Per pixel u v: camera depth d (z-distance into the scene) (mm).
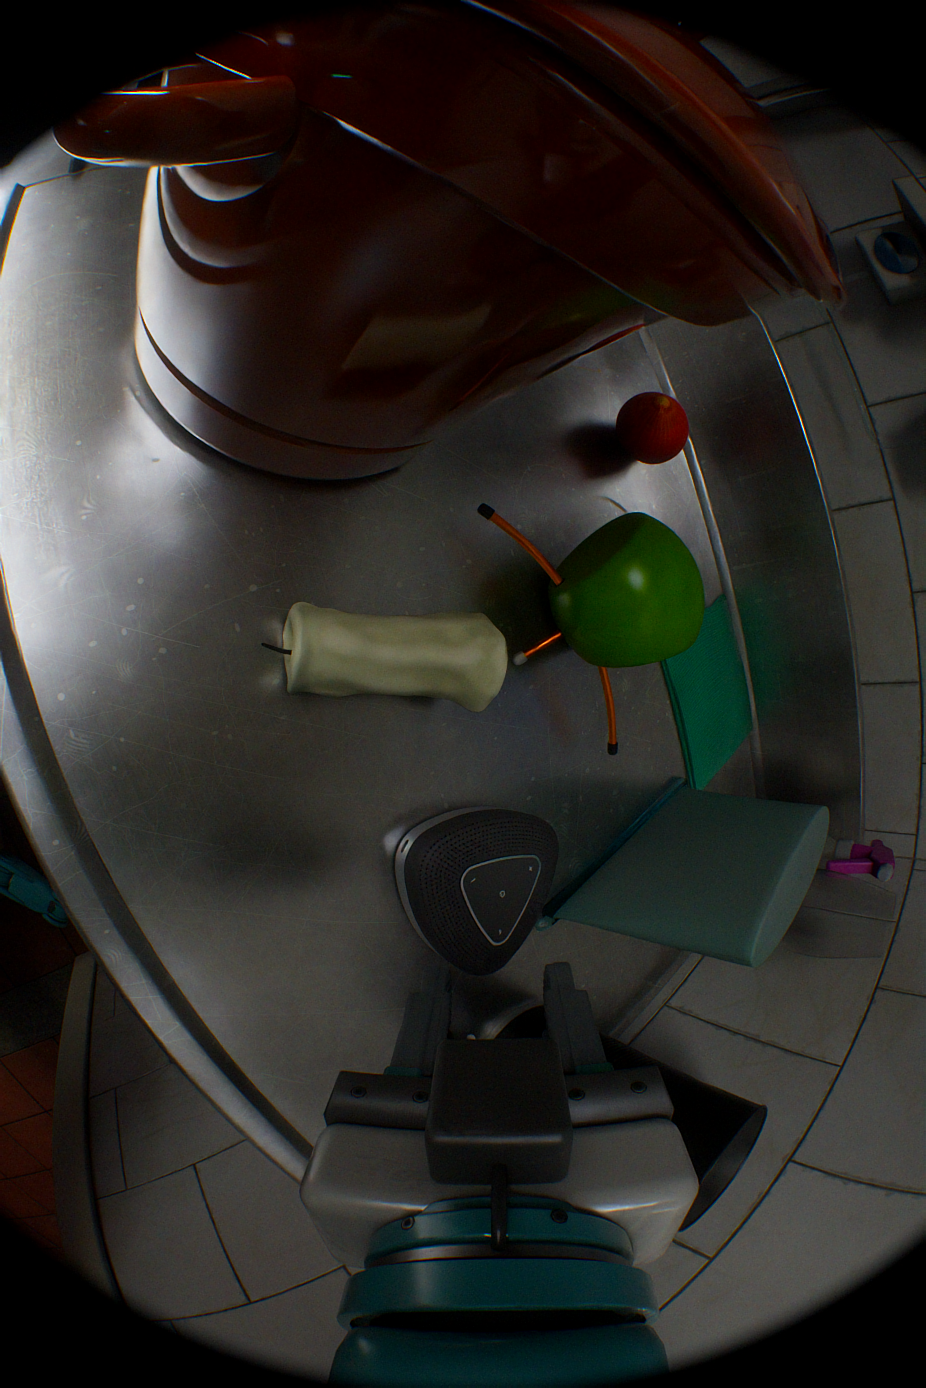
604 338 147
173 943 209
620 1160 80
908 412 320
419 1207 70
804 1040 319
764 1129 254
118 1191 253
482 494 335
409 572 300
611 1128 92
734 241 71
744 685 565
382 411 181
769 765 581
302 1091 240
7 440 157
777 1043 331
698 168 53
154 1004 191
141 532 207
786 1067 302
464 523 325
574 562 338
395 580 294
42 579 178
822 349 360
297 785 256
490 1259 50
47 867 169
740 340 409
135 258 181
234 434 202
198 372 160
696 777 488
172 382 177
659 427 378
